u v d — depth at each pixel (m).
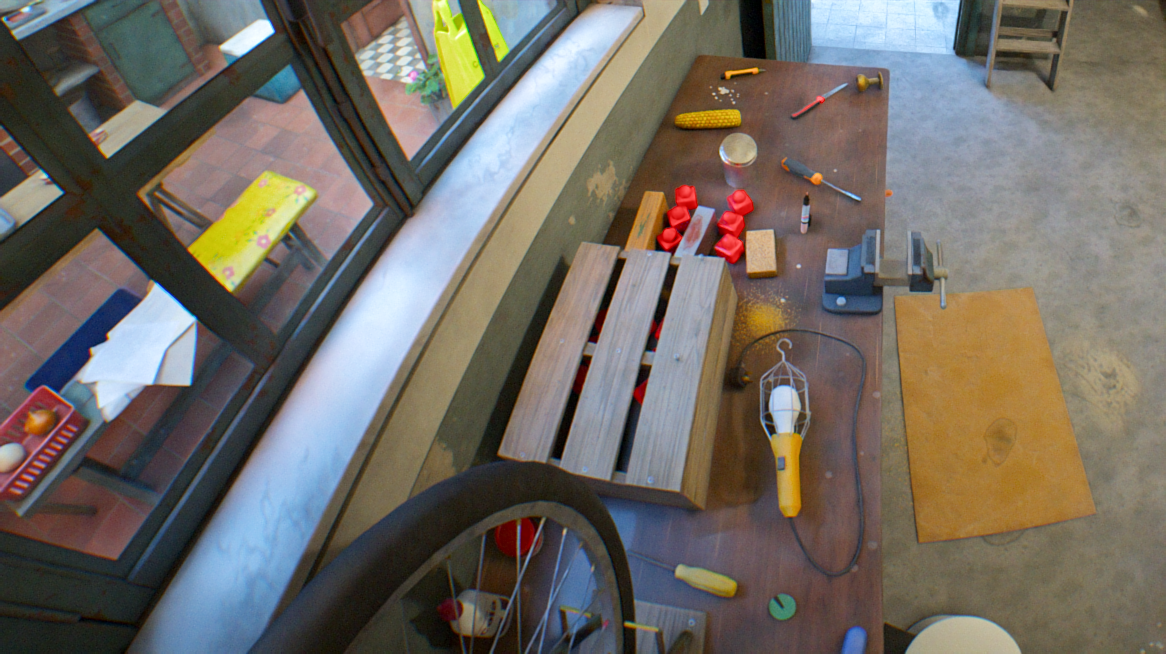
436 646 0.271
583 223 0.928
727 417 0.743
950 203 2.349
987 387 1.596
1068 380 1.640
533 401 0.561
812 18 3.604
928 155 2.607
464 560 0.384
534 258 0.745
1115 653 0.839
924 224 2.227
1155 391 1.600
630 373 0.649
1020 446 1.413
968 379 1.618
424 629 0.269
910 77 3.158
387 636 0.221
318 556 0.201
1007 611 0.957
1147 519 1.193
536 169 0.779
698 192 1.180
